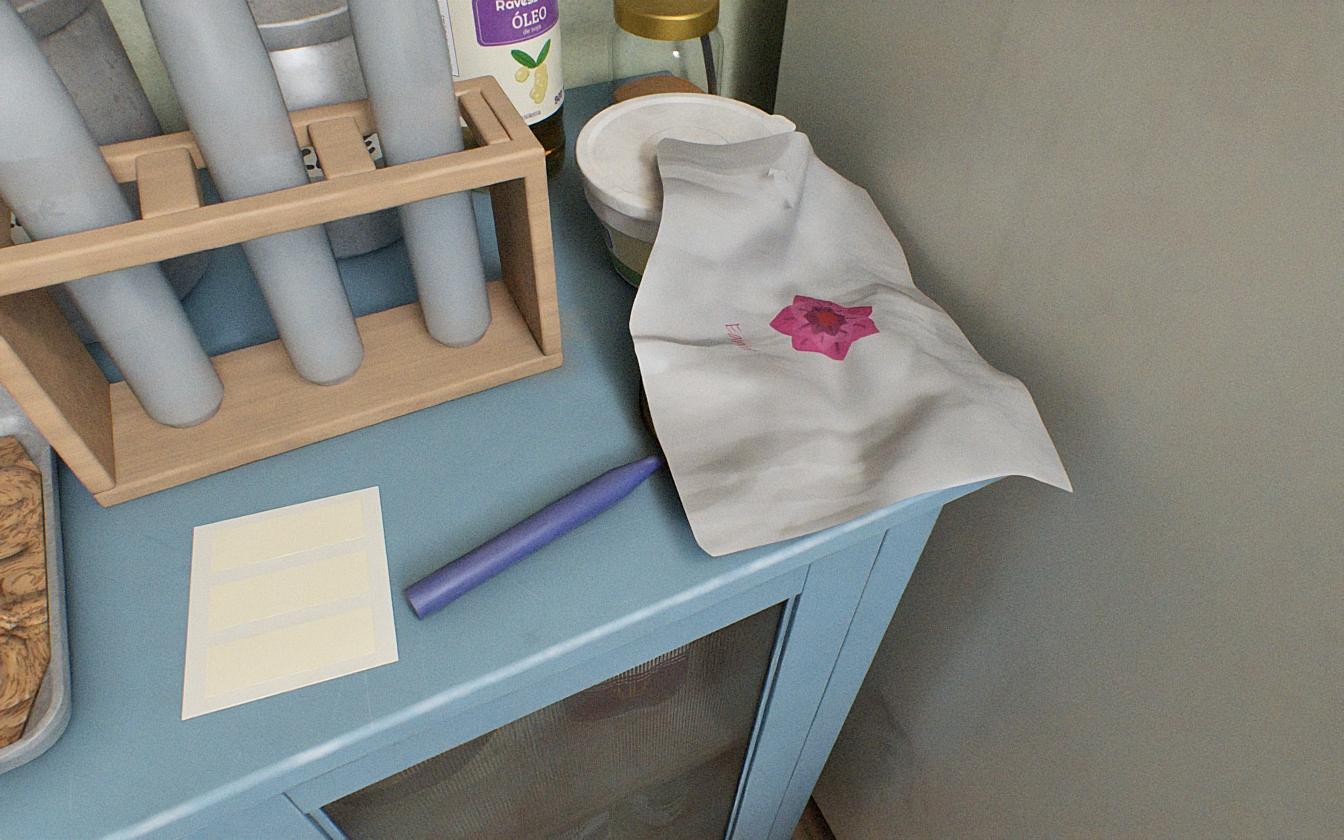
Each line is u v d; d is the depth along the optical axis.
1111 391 0.426
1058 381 0.457
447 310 0.442
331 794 0.387
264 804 0.365
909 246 0.538
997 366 0.498
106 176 0.326
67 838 0.278
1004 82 0.427
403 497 0.374
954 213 0.491
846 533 0.376
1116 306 0.407
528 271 0.393
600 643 0.340
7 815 0.282
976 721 0.640
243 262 0.476
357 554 0.352
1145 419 0.412
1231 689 0.416
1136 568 0.447
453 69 0.467
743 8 0.652
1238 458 0.373
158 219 0.298
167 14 0.384
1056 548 0.499
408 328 0.431
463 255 0.488
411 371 0.411
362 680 0.317
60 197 0.376
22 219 0.372
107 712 0.305
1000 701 0.603
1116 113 0.375
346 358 0.415
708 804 1.000
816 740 0.720
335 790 0.386
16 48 0.341
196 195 0.310
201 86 0.406
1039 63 0.404
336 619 0.332
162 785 0.290
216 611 0.332
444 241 0.496
